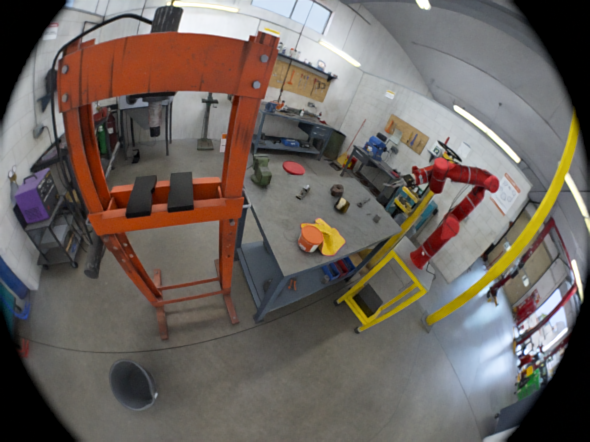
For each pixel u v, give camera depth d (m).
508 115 1.437
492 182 0.502
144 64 0.218
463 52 1.305
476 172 0.569
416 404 0.829
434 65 2.785
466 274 3.075
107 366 0.460
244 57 0.339
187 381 0.740
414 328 1.590
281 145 3.648
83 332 0.479
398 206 1.704
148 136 2.499
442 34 1.333
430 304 1.954
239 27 1.899
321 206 1.141
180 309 1.106
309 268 0.764
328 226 1.011
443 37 1.397
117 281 0.962
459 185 2.218
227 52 0.310
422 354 1.319
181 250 1.471
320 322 1.434
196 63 0.294
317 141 4.371
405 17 1.621
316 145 4.445
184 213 0.600
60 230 0.577
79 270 0.756
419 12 1.187
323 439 0.624
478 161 1.783
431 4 0.665
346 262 1.808
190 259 1.449
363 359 1.231
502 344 1.376
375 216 1.234
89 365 0.343
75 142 0.200
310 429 0.692
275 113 2.888
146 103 1.668
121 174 1.770
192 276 1.346
